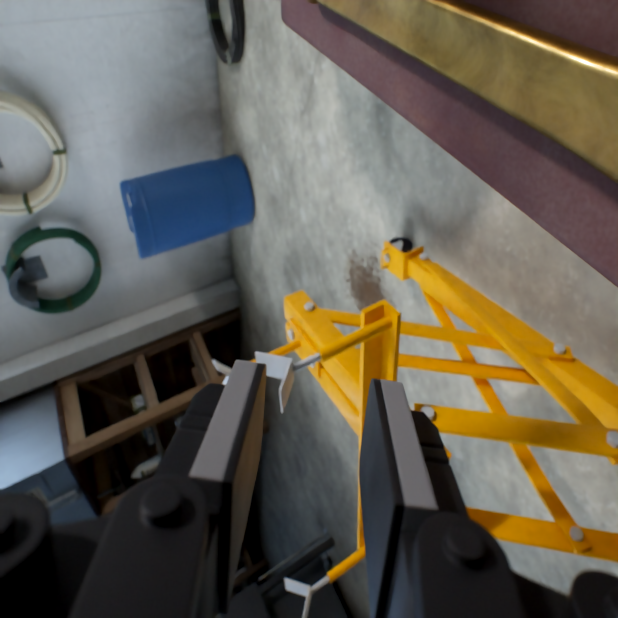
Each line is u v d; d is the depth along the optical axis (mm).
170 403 2835
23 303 2417
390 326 630
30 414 2717
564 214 203
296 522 3581
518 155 216
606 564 989
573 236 202
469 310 954
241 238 2853
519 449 854
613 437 622
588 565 1035
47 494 2636
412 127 1174
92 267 2668
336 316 982
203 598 58
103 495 3079
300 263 2096
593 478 959
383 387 92
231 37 1980
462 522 61
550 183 205
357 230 1560
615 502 927
